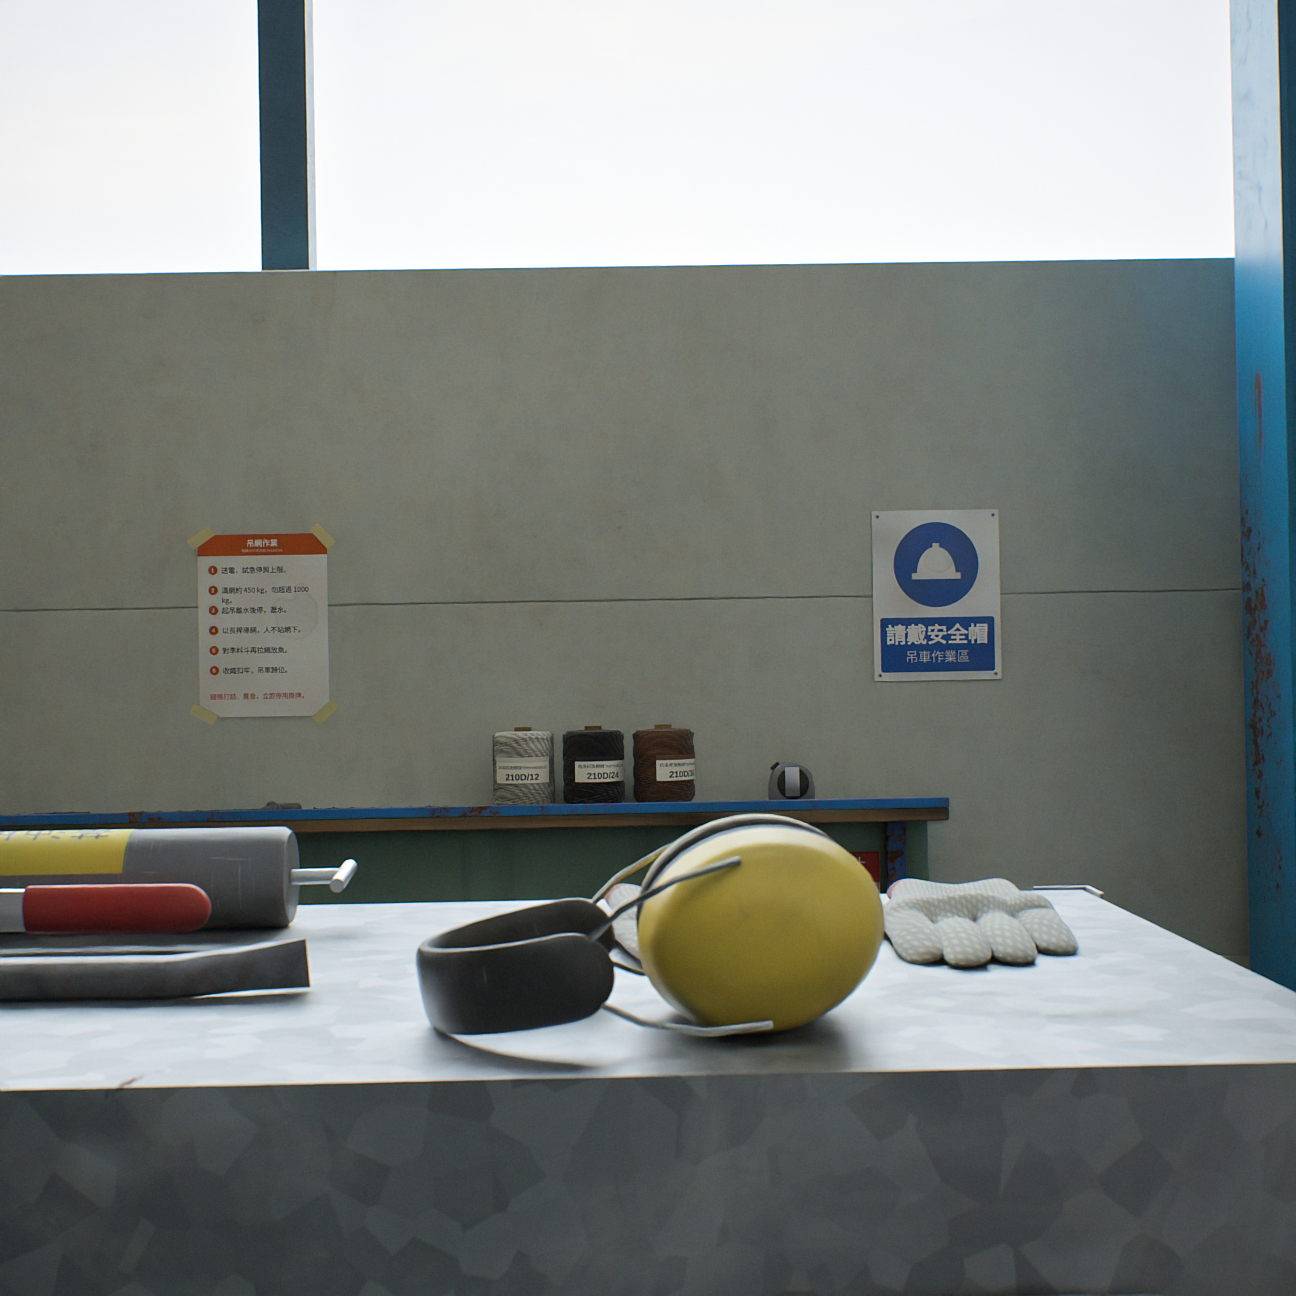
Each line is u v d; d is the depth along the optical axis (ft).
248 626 9.533
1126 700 9.614
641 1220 2.088
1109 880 9.602
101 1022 2.498
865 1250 2.092
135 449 9.539
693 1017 2.308
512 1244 2.085
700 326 9.597
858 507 9.601
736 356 9.598
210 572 9.531
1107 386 9.630
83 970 2.649
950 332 9.619
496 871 9.476
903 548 9.592
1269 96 8.627
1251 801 9.040
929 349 9.616
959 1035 2.311
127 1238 2.078
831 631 9.591
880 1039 2.295
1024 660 9.607
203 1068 2.197
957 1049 2.228
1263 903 8.897
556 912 2.610
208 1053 2.283
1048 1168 2.097
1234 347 9.644
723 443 9.592
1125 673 9.615
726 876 2.267
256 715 9.529
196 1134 2.081
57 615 9.523
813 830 2.511
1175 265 9.643
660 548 9.581
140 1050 2.308
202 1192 2.080
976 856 9.592
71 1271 2.076
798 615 9.589
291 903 3.388
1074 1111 2.098
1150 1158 2.099
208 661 9.526
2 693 9.514
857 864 2.334
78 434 9.535
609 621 9.572
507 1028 2.274
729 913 2.249
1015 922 2.965
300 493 9.551
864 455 9.604
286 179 9.765
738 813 8.877
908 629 9.587
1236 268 9.120
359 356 9.564
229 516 9.544
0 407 9.530
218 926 3.351
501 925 2.586
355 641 9.548
